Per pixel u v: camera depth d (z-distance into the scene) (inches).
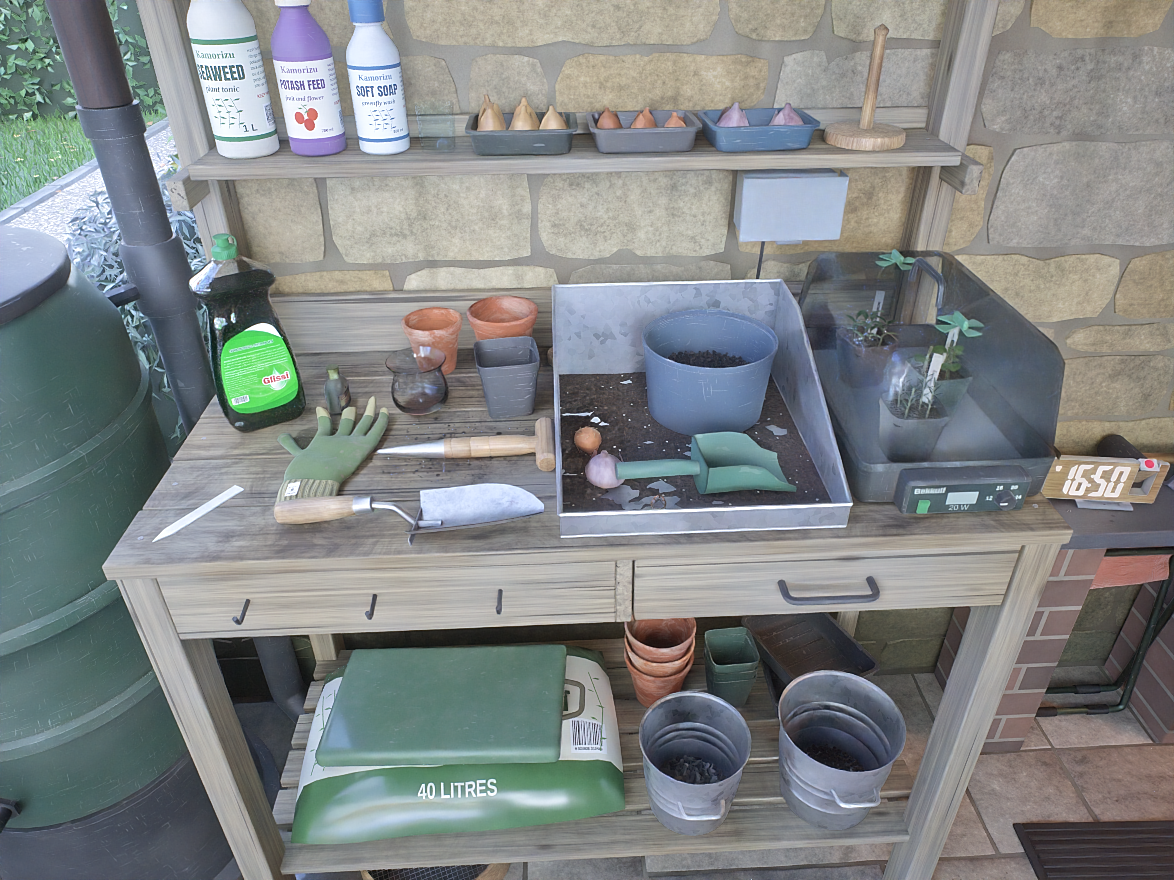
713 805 52.27
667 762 58.20
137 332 69.08
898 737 53.26
